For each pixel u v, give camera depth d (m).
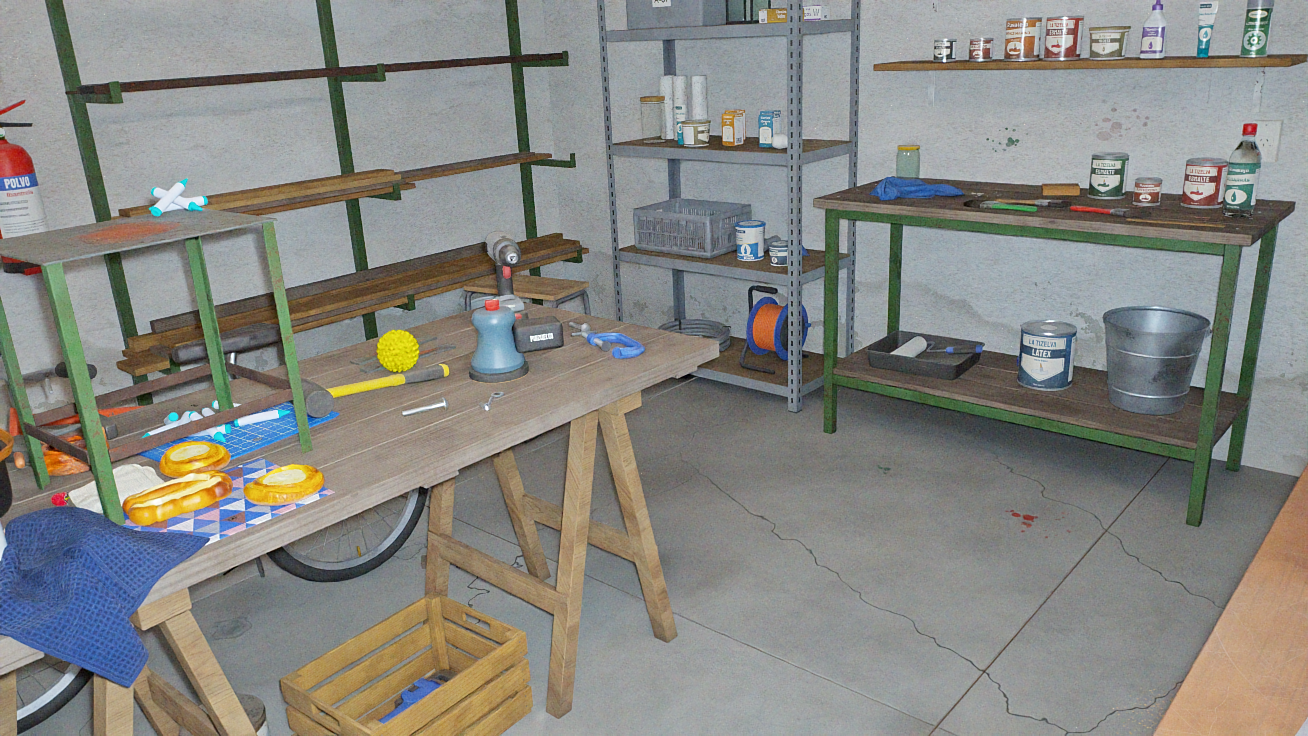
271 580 2.802
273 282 1.604
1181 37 2.990
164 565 1.338
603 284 4.909
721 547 2.861
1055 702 2.156
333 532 3.059
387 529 3.061
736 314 4.410
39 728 2.232
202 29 3.519
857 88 3.711
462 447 1.698
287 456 1.697
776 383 3.841
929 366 3.373
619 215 4.709
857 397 3.939
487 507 3.172
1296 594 0.946
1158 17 2.901
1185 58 2.853
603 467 3.421
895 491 3.146
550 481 3.334
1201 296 3.152
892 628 2.444
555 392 1.935
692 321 4.441
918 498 3.094
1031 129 3.353
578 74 4.631
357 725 1.868
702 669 2.324
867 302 3.956
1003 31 3.324
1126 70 3.113
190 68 3.513
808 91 3.867
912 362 3.406
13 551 1.279
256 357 3.896
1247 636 0.888
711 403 3.951
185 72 3.502
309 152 3.909
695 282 4.515
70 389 3.406
